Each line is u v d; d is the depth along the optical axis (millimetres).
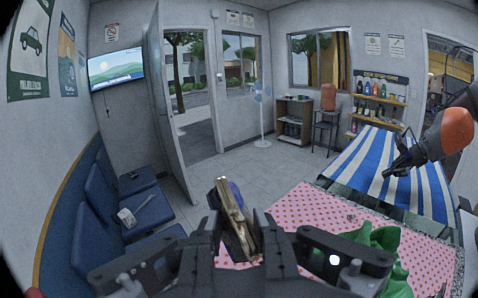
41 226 163
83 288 200
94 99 1318
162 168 2198
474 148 518
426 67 1012
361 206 362
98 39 1087
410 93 1348
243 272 53
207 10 1875
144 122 1862
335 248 59
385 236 213
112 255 493
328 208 381
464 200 365
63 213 339
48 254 133
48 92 352
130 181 1329
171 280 63
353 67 1895
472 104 113
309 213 377
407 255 181
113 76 1352
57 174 389
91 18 882
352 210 356
